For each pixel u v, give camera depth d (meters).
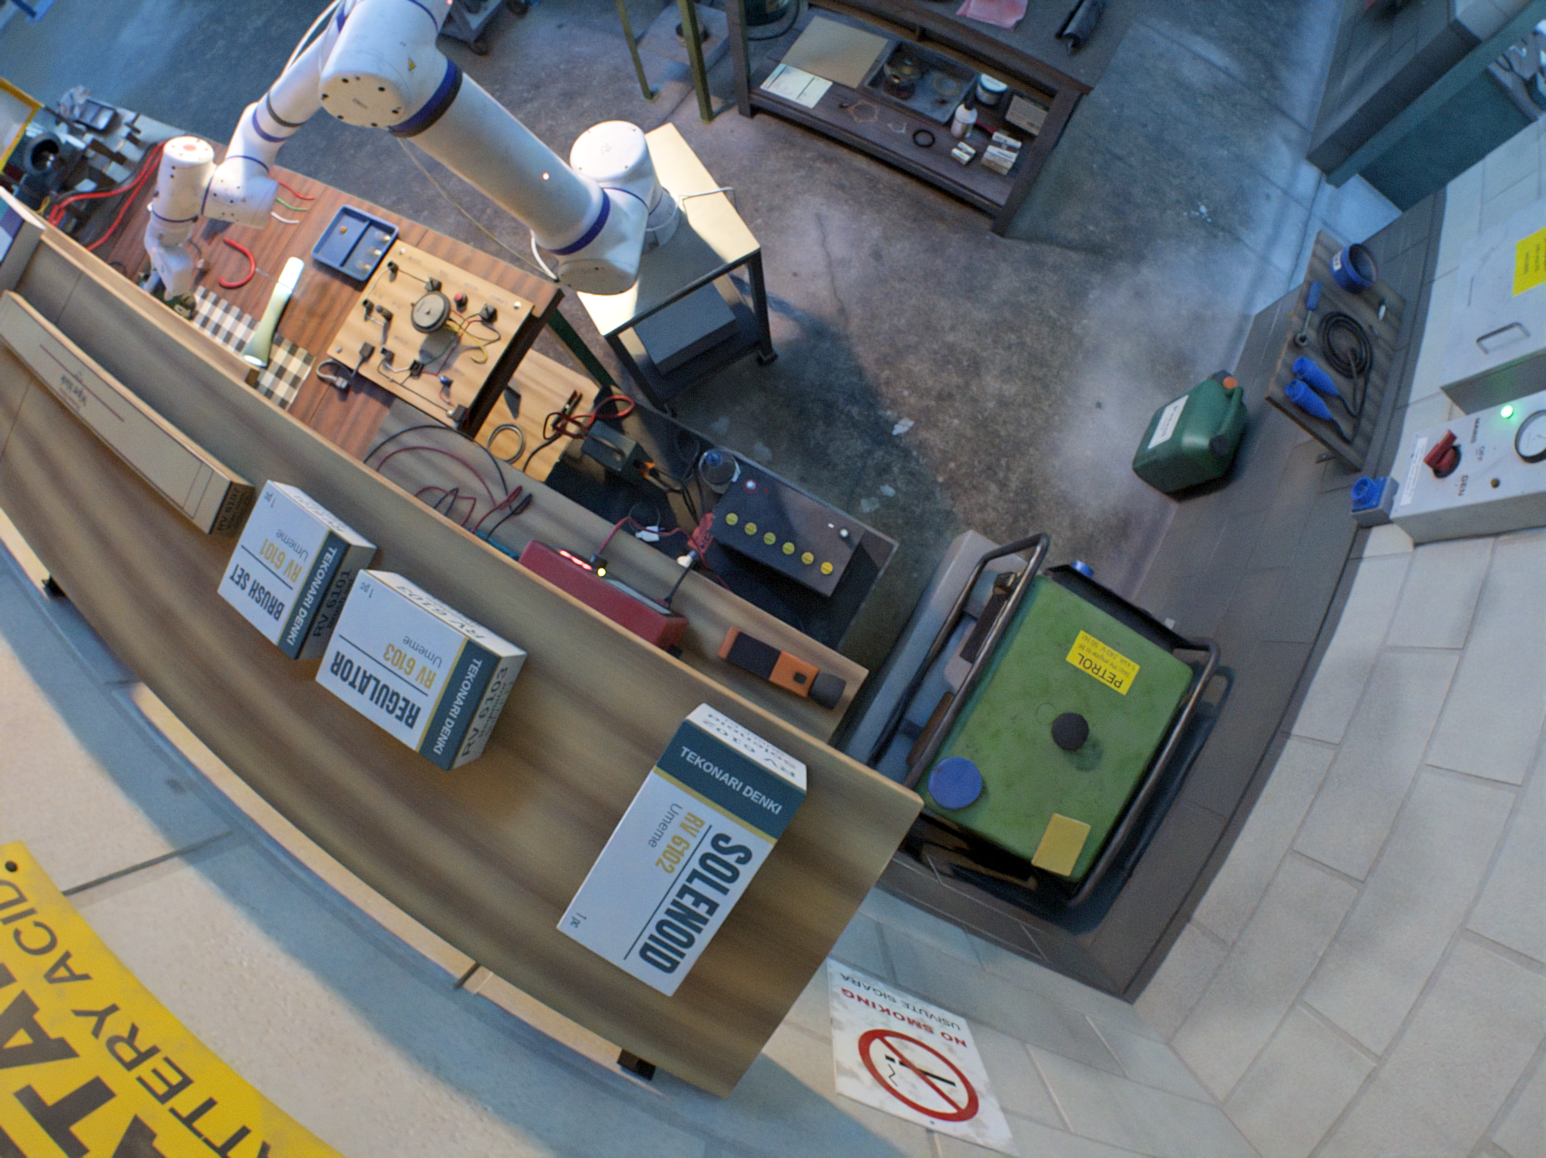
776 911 0.399
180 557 0.406
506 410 2.065
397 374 1.293
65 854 0.255
